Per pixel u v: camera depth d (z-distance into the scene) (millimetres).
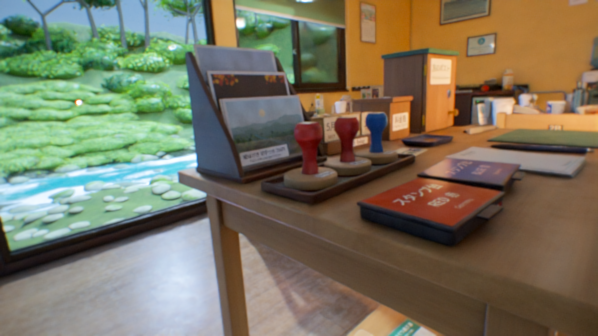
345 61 3651
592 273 181
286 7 2930
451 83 842
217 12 2460
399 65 796
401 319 849
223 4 2487
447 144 622
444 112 836
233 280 537
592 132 651
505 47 3771
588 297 161
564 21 3352
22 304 1494
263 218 421
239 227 473
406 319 836
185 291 1530
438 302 257
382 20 4038
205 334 1241
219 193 416
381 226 259
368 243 249
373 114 455
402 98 708
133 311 1402
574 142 554
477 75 4043
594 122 1075
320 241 347
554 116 1143
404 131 748
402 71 793
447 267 205
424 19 4383
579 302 159
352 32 3645
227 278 528
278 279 1590
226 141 416
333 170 375
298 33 3107
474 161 399
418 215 237
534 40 3562
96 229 2100
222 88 452
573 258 198
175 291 1534
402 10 4344
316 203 322
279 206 326
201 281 1608
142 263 1820
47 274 1754
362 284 314
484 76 3988
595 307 155
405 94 799
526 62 3653
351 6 3577
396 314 869
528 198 305
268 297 1451
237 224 475
